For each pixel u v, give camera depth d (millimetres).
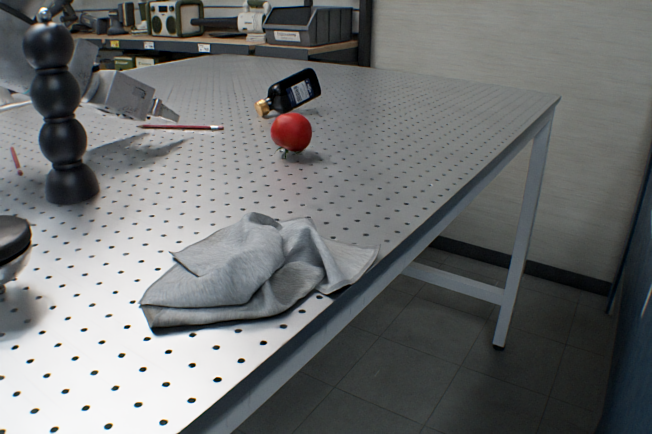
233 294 406
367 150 814
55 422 298
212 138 870
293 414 1419
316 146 830
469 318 1842
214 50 2049
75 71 665
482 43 1878
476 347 1690
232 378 345
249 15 2034
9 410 303
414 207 613
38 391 322
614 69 1644
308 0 2146
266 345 379
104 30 2696
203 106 1096
